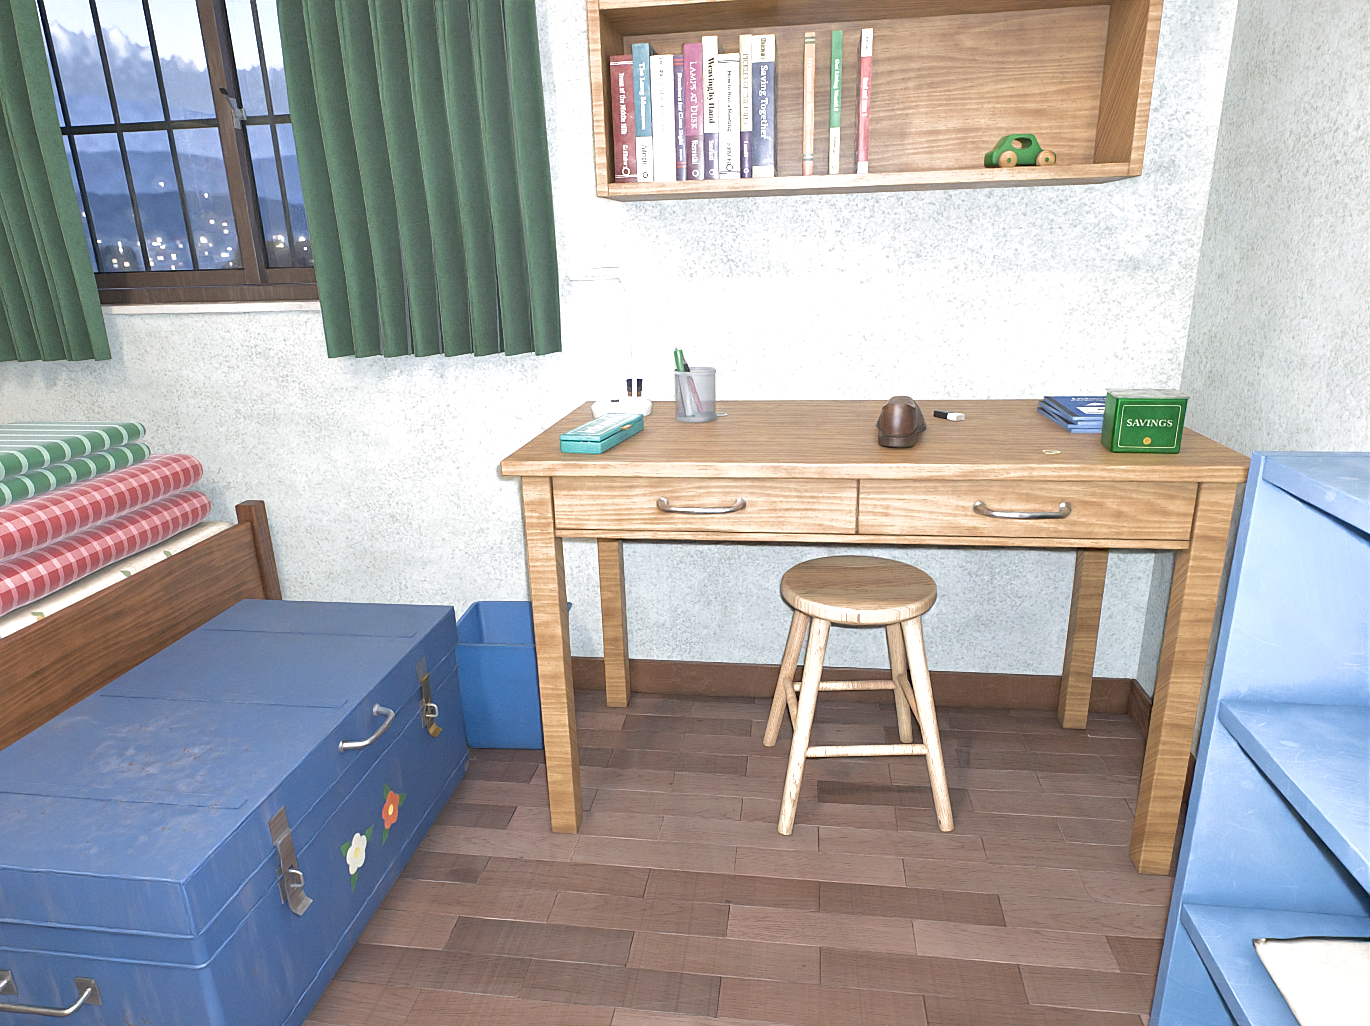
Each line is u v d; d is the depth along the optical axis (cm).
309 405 206.9
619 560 198.8
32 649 150.9
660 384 193.3
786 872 153.5
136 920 102.3
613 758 189.4
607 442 145.8
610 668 207.5
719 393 192.1
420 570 216.5
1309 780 76.2
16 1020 111.6
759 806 171.7
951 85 166.4
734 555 203.4
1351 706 87.8
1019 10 160.8
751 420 167.9
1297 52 137.0
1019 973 131.0
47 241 193.5
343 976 134.0
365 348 191.5
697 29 167.8
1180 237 169.7
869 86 152.3
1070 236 172.4
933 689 205.5
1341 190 125.0
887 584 163.1
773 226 179.7
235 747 126.3
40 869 102.1
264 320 201.9
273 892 117.2
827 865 154.9
